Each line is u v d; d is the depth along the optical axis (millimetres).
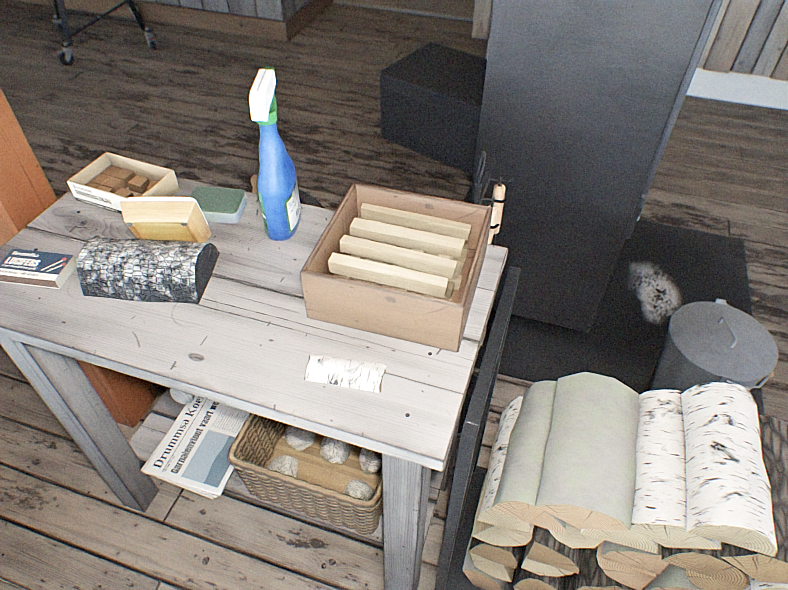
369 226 915
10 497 1511
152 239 1005
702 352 1491
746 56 2744
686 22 1171
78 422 1172
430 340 855
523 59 1326
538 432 1007
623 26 1213
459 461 815
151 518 1480
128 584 1367
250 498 1350
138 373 847
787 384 1768
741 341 1506
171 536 1444
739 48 2750
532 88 1365
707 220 2311
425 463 757
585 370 1798
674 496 878
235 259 995
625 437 955
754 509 804
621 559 987
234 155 2618
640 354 1842
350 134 2741
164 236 996
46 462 1580
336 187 2451
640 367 1807
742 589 911
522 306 1865
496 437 1158
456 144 2462
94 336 877
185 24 3573
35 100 2955
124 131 2752
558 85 1341
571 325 1854
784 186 2470
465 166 2502
